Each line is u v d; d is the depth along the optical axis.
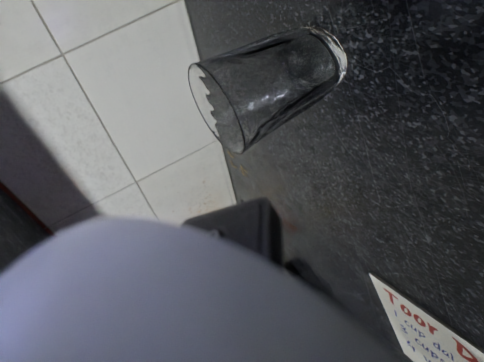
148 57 0.415
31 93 0.387
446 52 0.127
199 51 0.431
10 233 0.416
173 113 0.480
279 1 0.214
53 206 0.500
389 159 0.185
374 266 0.258
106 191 0.522
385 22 0.147
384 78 0.162
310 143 0.264
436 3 0.122
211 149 0.553
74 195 0.502
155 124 0.480
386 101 0.167
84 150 0.461
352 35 0.168
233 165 0.542
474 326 0.183
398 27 0.142
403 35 0.141
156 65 0.425
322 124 0.234
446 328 0.204
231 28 0.304
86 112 0.428
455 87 0.130
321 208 0.301
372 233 0.239
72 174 0.478
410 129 0.161
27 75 0.374
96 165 0.484
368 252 0.257
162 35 0.405
